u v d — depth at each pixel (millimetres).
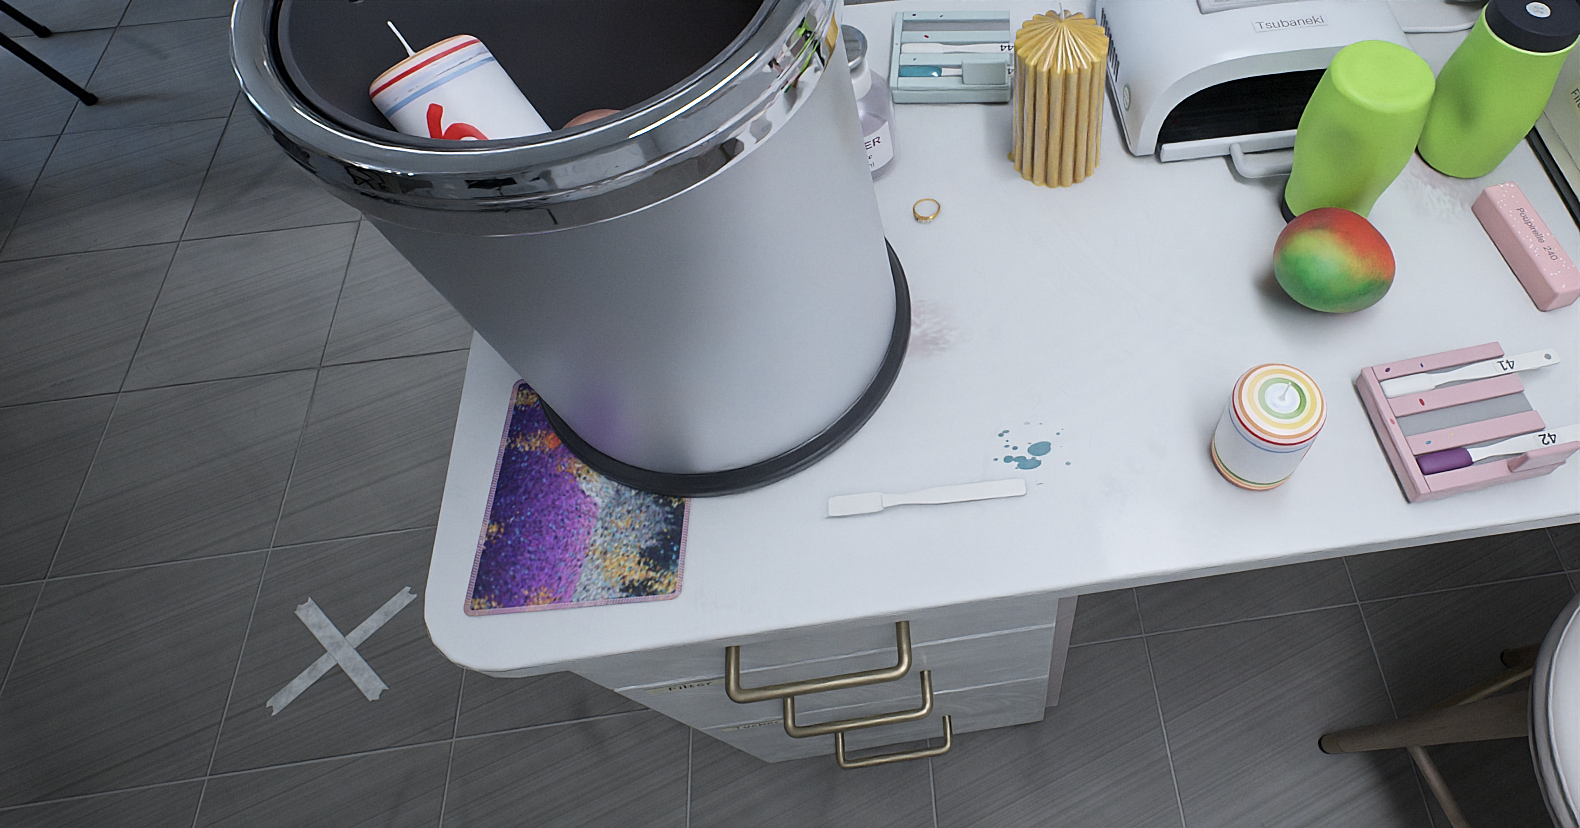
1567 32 568
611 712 1210
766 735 909
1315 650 1243
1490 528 555
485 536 547
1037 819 1142
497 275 372
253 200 1657
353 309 1535
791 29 354
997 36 736
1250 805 1149
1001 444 577
